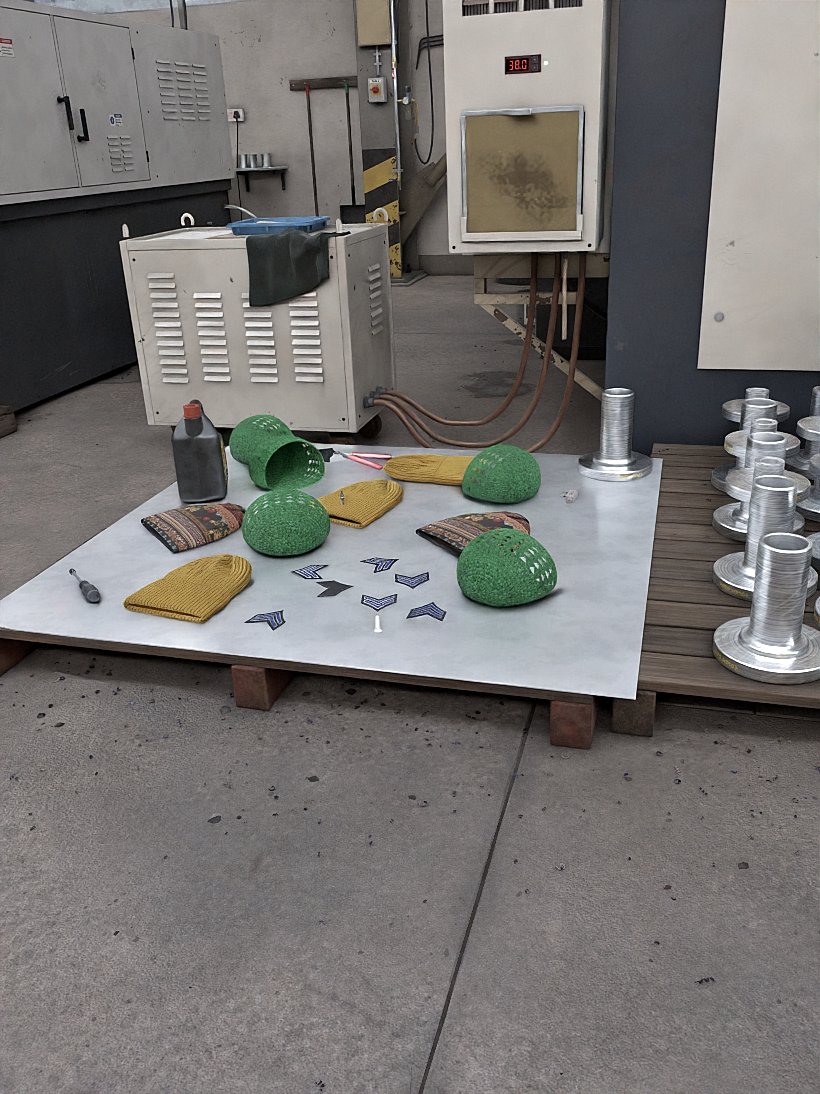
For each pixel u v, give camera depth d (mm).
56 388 4288
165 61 4862
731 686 1667
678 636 1839
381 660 1798
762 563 1667
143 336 3238
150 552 2331
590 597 2001
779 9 2463
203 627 1954
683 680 1692
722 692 1666
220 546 2346
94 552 2347
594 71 2566
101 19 4332
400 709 1854
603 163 2842
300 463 2851
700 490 2566
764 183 2630
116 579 2193
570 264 3066
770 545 1706
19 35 3826
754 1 2471
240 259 3033
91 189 4350
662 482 2636
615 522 2376
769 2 2463
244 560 2184
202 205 5432
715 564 2064
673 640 1826
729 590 1983
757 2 2470
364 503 2493
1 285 3900
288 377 3151
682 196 2708
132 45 4579
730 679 1688
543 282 4483
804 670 1652
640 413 2985
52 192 4090
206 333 3162
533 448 3170
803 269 2689
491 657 1790
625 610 1941
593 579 2081
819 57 2480
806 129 2552
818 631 1775
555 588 2048
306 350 3091
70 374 4379
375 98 6666
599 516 2417
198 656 1874
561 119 2627
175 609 1985
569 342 4561
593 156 2650
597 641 1828
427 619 1943
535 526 2375
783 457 2206
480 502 2547
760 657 1698
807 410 2845
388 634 1892
